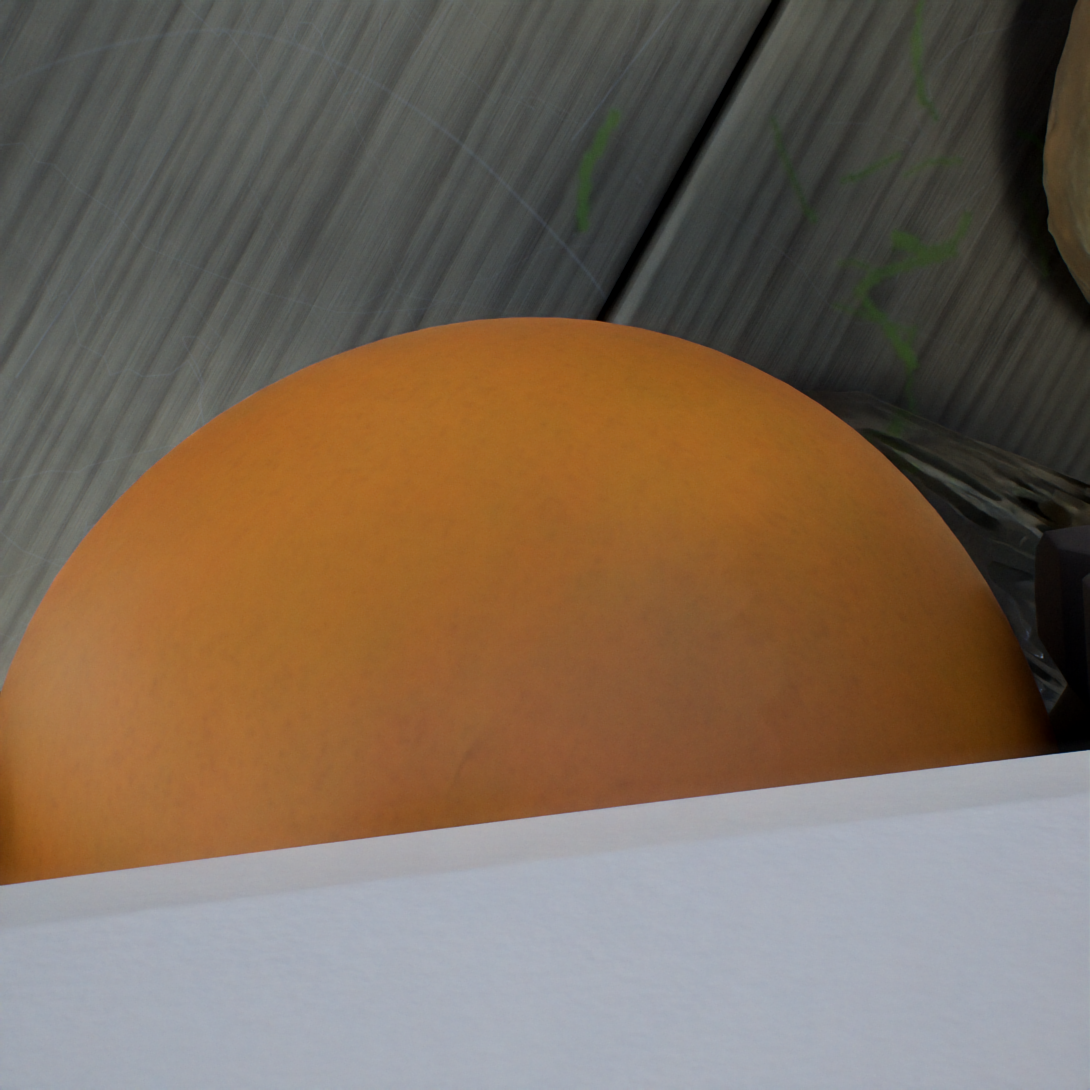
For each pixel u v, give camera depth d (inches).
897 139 13.66
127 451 12.80
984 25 13.66
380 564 3.70
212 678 3.70
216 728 3.65
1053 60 13.82
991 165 13.85
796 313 13.71
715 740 3.59
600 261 13.32
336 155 12.79
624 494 3.77
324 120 12.73
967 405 14.13
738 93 13.38
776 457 3.96
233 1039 2.12
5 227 12.39
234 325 12.82
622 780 3.53
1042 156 13.93
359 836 3.52
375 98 12.78
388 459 3.85
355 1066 2.05
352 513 3.78
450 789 3.52
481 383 3.98
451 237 13.05
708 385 4.08
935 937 2.13
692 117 13.29
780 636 3.70
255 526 3.84
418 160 12.92
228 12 12.48
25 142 12.34
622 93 13.15
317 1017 2.13
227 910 2.36
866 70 13.52
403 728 3.56
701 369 4.14
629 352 4.13
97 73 12.36
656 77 13.19
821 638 3.74
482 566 3.67
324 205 12.83
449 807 3.52
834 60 13.46
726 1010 2.05
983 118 13.78
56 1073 2.10
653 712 3.58
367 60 12.73
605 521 3.73
